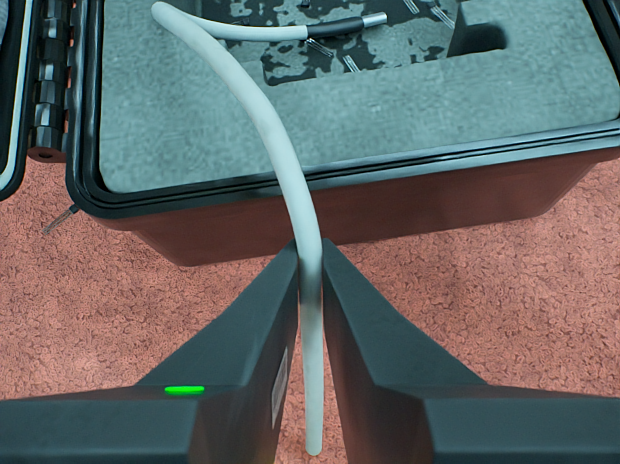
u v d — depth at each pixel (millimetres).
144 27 168
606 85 147
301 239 113
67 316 203
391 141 145
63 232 216
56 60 158
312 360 134
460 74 152
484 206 177
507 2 160
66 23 166
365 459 83
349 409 94
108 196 143
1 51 148
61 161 153
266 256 206
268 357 87
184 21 131
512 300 192
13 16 152
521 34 155
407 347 81
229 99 155
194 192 142
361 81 153
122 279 207
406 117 147
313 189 139
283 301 97
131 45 166
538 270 195
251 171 145
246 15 236
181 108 155
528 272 195
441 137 144
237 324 87
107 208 142
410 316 192
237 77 116
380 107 149
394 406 63
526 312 190
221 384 72
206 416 55
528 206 183
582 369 181
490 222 195
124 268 208
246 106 114
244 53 228
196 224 158
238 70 117
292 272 107
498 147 140
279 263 111
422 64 154
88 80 158
